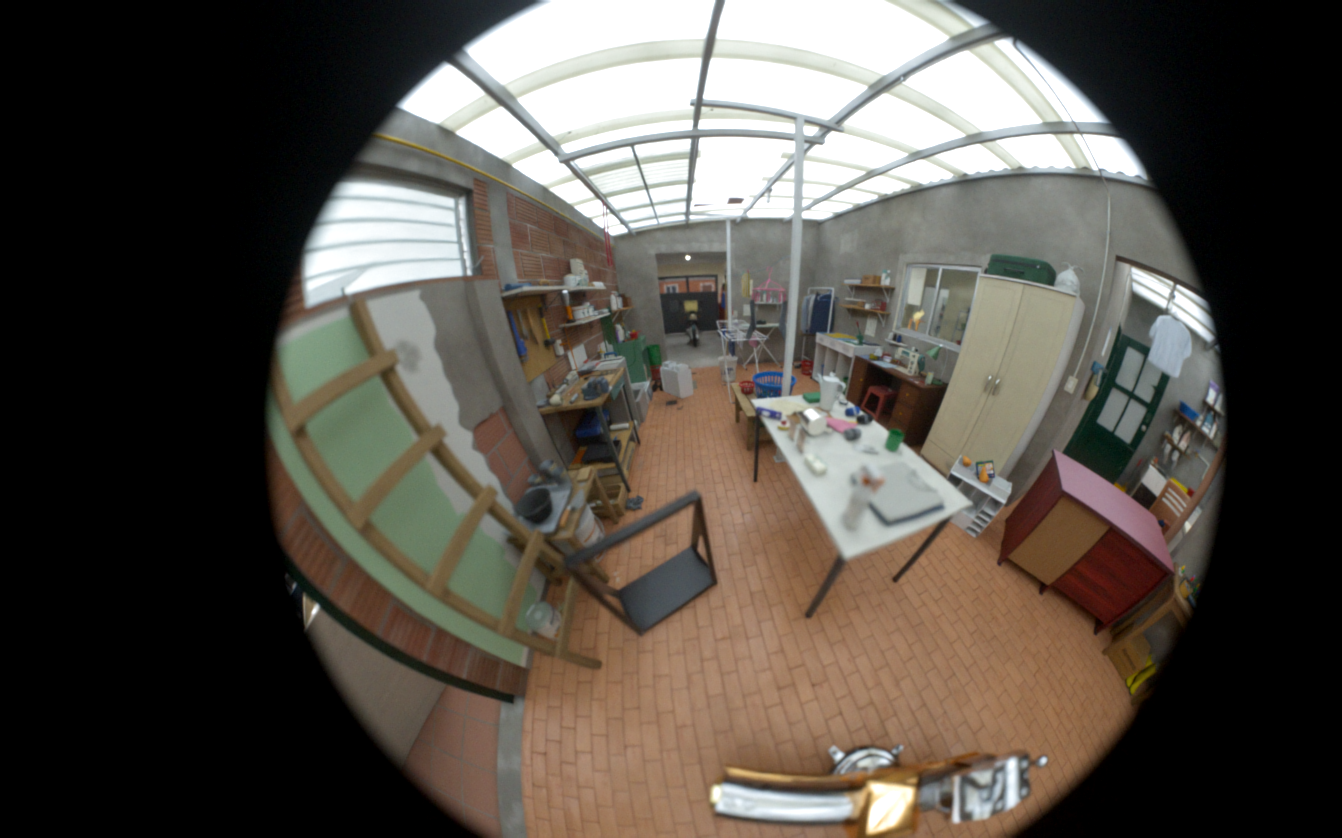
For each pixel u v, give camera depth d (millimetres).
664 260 6176
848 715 702
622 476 1792
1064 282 747
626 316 3949
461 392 740
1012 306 1137
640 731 634
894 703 707
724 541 1545
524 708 568
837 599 1200
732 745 623
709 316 8510
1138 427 940
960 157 964
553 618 897
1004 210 1064
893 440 1114
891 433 1171
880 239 2582
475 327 801
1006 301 1170
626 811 308
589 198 1682
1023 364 1164
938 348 1955
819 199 2511
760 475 2106
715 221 3441
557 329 1687
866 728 637
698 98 651
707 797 420
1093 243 506
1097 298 645
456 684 356
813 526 1645
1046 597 888
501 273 947
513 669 649
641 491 1913
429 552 468
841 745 592
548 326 1543
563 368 1792
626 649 947
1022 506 1312
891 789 256
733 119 938
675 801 390
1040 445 1312
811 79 569
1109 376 1265
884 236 2501
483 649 538
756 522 1681
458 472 568
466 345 755
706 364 5017
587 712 654
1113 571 489
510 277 1034
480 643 538
